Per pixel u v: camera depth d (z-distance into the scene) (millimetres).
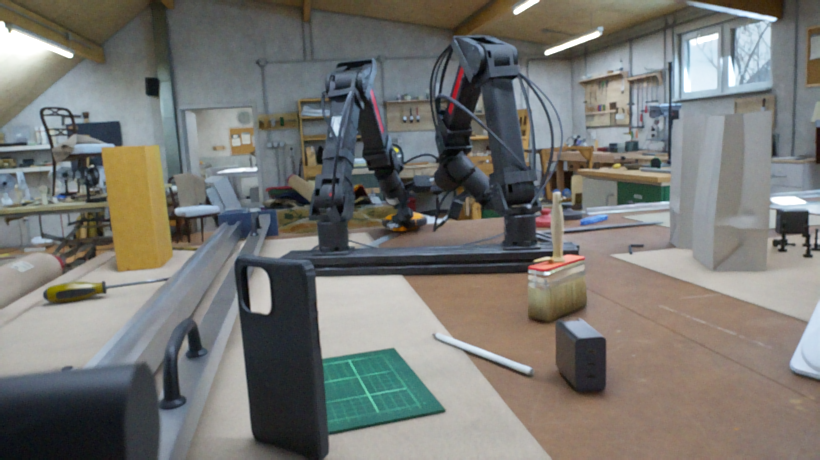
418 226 1619
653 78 6839
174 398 437
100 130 7732
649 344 682
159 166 1400
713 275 972
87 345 785
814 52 4650
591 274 1033
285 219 3038
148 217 1278
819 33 4585
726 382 568
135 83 7777
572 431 494
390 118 8446
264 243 1545
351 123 1186
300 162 7875
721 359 625
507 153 1086
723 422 491
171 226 8120
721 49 5797
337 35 8177
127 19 7559
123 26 7652
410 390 585
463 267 1086
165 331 711
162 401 436
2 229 7715
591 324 766
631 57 7282
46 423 109
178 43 7808
